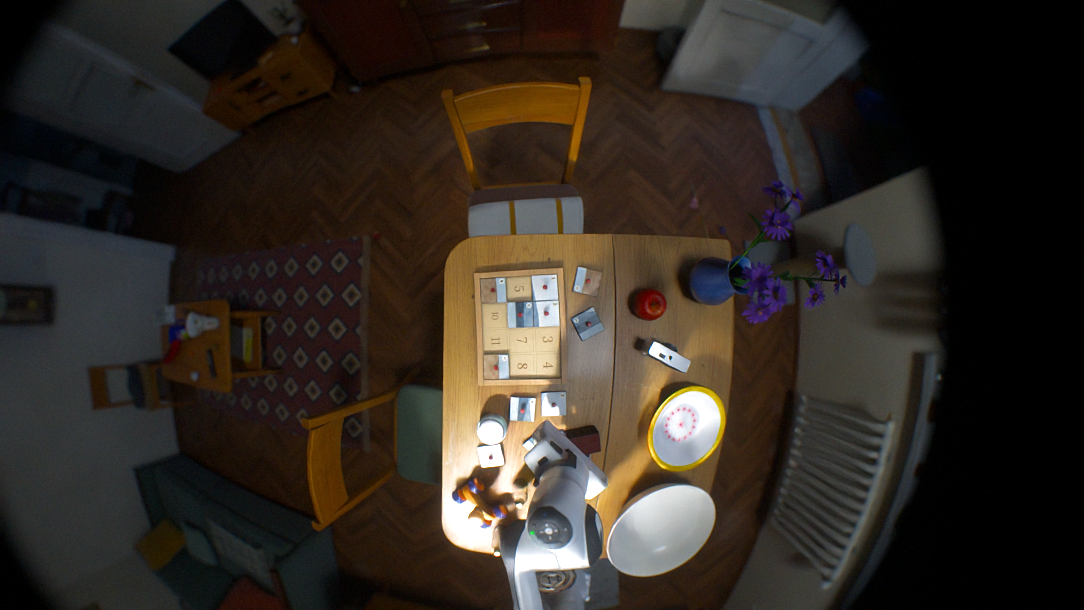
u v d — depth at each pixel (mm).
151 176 2543
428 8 994
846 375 623
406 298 1553
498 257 695
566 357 638
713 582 999
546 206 892
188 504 1506
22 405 746
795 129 943
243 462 1878
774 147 1012
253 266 1852
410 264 1553
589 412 630
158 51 1059
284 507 1768
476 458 694
